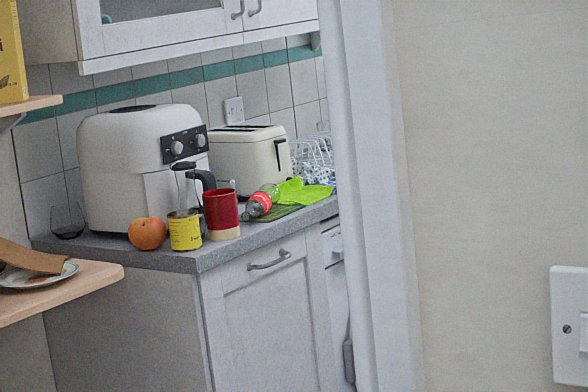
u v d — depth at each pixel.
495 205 0.701
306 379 2.688
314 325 2.709
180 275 2.352
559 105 0.656
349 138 0.747
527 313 0.704
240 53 3.329
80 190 2.805
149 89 3.006
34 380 2.697
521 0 0.655
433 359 0.761
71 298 2.202
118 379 2.579
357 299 0.772
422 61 0.710
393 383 0.767
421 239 0.744
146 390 2.522
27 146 2.652
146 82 2.995
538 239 0.687
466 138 0.703
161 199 2.491
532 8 0.651
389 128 0.719
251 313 2.497
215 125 3.244
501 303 0.715
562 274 0.672
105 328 2.561
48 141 2.708
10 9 2.277
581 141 0.652
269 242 2.522
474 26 0.680
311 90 3.645
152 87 3.015
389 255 0.743
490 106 0.686
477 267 0.721
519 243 0.696
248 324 2.489
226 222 2.431
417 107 0.721
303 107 3.610
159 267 2.388
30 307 2.111
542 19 0.649
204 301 2.358
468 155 0.705
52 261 2.350
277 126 2.859
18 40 2.323
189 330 2.377
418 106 0.720
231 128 2.916
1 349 2.607
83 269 2.358
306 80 3.620
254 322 2.508
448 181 0.719
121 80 2.914
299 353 2.659
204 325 2.372
